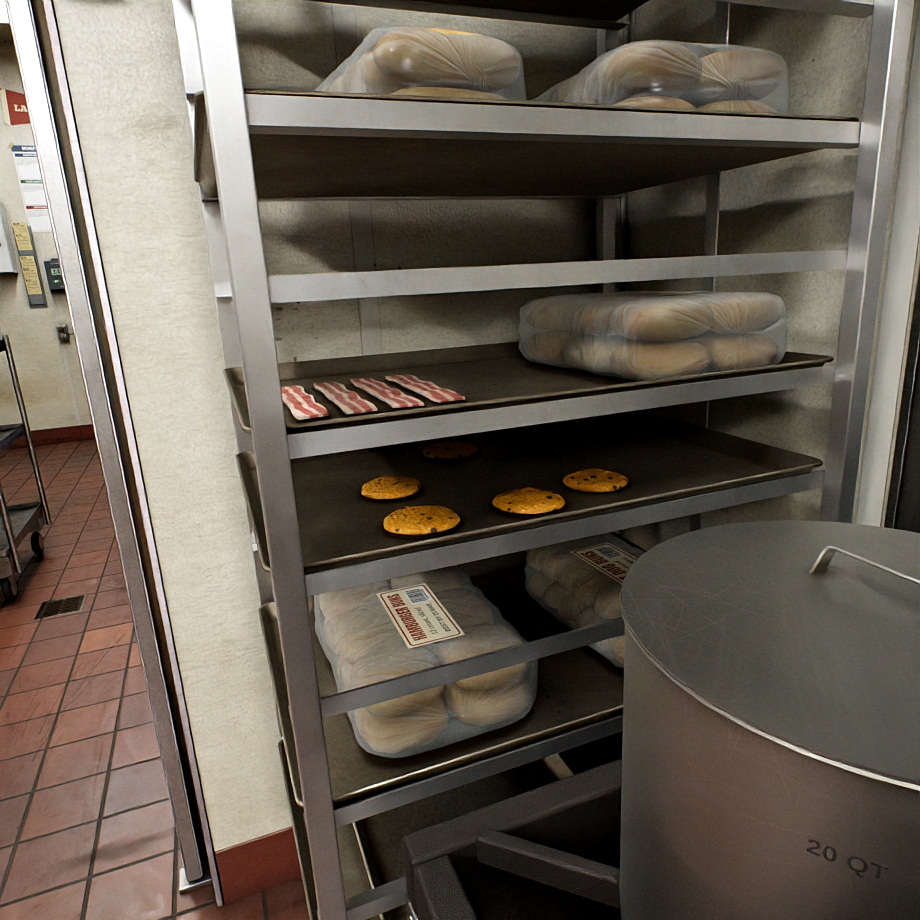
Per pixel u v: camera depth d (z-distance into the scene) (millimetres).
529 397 616
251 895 1214
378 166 686
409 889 599
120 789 1489
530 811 620
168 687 1148
